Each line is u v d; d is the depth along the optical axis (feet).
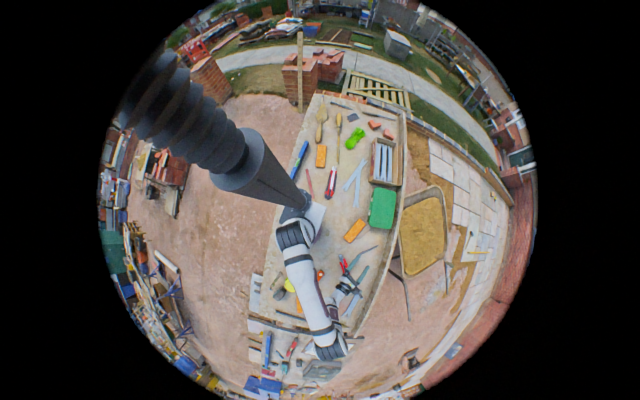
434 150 4.908
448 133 5.105
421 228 2.916
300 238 1.049
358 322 1.850
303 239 1.050
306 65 3.430
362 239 2.110
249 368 3.512
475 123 5.614
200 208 4.772
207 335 3.837
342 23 7.084
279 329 1.931
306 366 1.741
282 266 2.059
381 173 2.114
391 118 2.313
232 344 3.896
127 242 2.782
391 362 3.632
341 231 2.124
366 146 2.280
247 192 0.334
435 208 3.019
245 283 4.447
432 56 6.882
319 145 2.226
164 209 4.750
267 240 4.663
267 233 4.691
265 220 4.739
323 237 2.114
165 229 4.609
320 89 5.370
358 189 2.188
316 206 1.557
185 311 4.012
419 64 6.134
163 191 4.833
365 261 2.069
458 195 4.677
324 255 2.083
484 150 5.273
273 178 0.392
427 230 2.927
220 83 4.282
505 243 4.145
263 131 5.109
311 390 1.438
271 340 1.874
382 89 5.124
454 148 4.645
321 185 2.201
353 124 2.329
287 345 1.862
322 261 2.072
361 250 2.090
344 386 3.237
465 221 4.521
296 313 1.952
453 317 3.898
